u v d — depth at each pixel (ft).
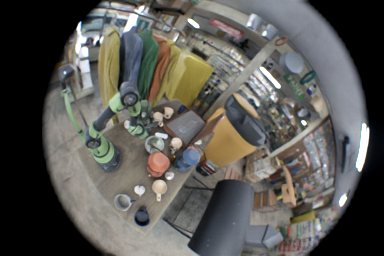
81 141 1.752
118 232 0.933
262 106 14.011
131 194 1.088
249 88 14.492
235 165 7.109
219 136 4.042
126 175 1.244
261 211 4.874
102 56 0.905
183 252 1.520
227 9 2.763
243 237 0.960
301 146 5.040
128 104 0.707
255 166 6.263
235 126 3.489
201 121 3.493
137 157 1.608
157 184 1.513
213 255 0.610
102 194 0.699
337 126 2.180
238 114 3.318
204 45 13.345
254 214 4.625
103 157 0.803
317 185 4.987
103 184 0.821
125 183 1.140
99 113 3.032
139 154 1.675
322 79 2.026
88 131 0.534
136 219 0.790
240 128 3.377
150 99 2.712
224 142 3.944
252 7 1.733
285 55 2.483
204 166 4.405
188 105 7.280
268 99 13.575
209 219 1.437
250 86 13.644
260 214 4.829
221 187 2.217
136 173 1.402
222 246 0.777
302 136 4.813
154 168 1.186
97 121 0.570
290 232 2.578
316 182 4.923
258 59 4.105
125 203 0.899
